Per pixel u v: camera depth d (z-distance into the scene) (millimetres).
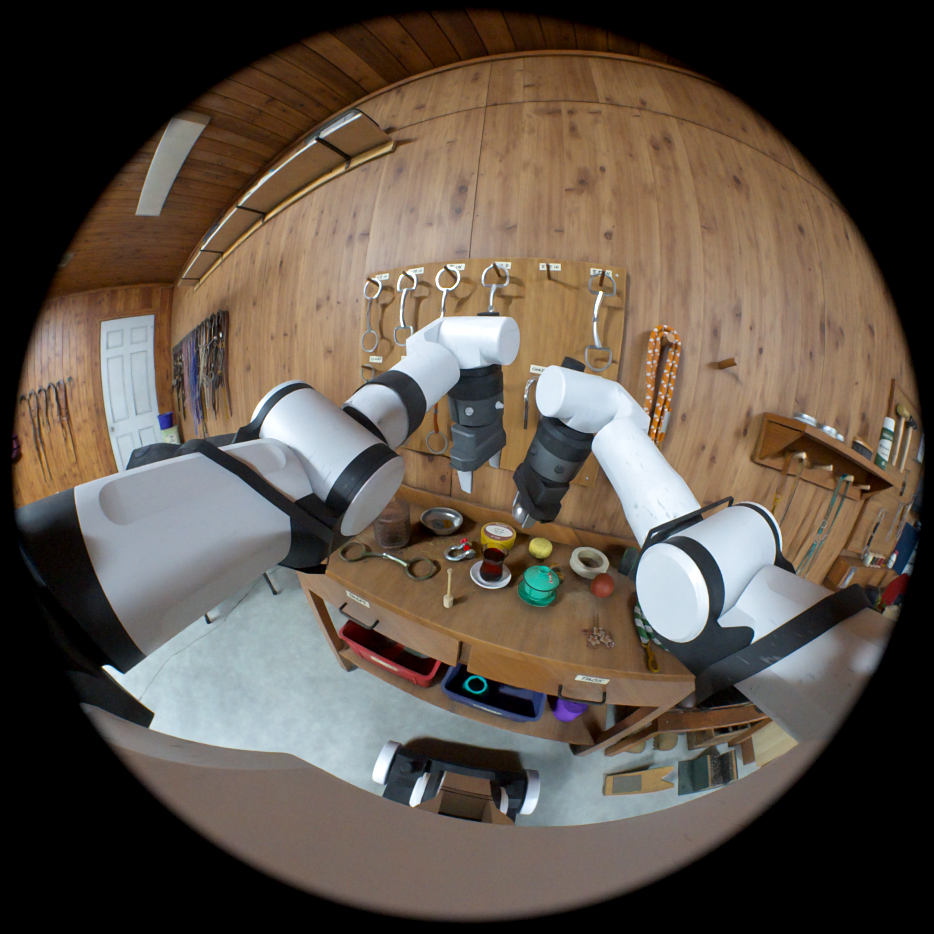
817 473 351
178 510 70
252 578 116
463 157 482
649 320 514
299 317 905
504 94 303
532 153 419
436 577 607
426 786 267
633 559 609
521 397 690
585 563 680
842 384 232
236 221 722
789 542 457
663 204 360
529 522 466
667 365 493
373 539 715
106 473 1312
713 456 544
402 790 416
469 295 644
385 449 190
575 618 499
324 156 493
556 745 684
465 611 516
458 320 326
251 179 717
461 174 514
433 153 497
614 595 558
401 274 685
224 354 1217
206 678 607
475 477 838
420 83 312
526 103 311
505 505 832
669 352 483
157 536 56
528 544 760
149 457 660
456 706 745
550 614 513
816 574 389
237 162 490
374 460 174
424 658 919
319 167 556
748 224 251
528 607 533
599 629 450
